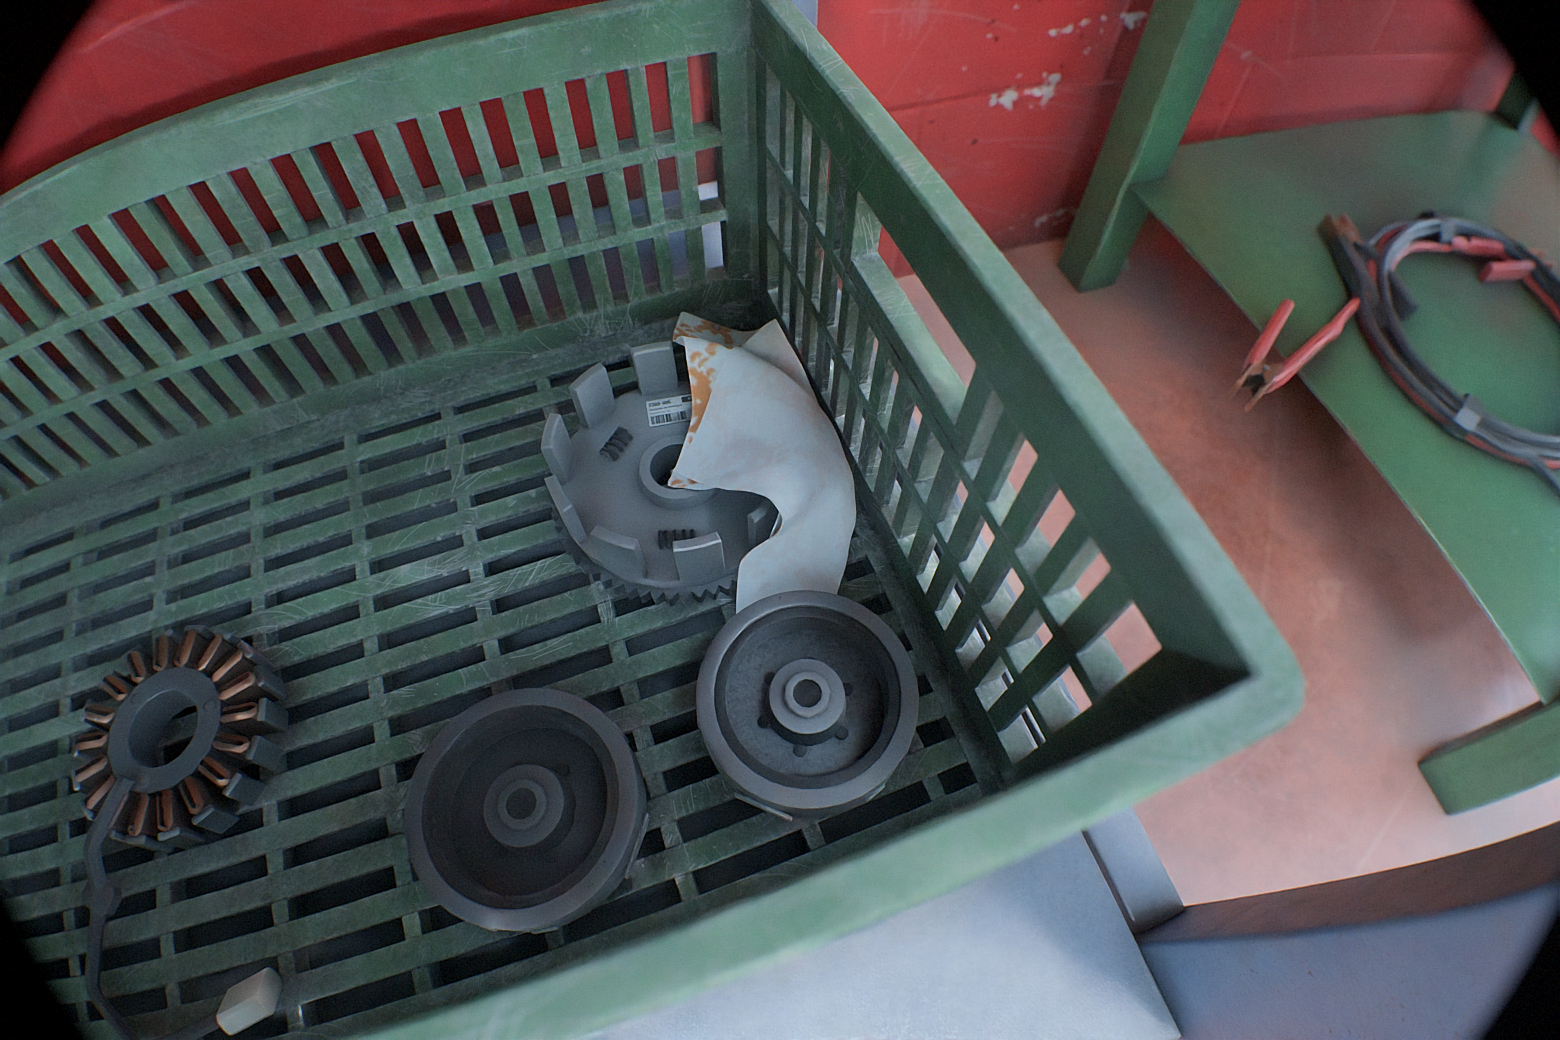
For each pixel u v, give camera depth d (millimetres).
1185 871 516
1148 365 758
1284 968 238
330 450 475
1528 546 492
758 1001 326
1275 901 283
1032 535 284
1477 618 616
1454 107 878
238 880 343
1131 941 338
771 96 383
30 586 405
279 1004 304
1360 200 693
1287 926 238
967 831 158
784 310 481
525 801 326
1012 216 797
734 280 507
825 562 412
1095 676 256
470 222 401
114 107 404
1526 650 450
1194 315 797
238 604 407
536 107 527
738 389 419
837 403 433
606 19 338
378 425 467
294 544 423
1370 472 696
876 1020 322
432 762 328
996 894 349
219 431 445
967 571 333
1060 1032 318
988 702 359
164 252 342
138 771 327
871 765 332
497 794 327
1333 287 623
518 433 464
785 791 324
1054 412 228
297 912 333
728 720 341
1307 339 589
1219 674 190
